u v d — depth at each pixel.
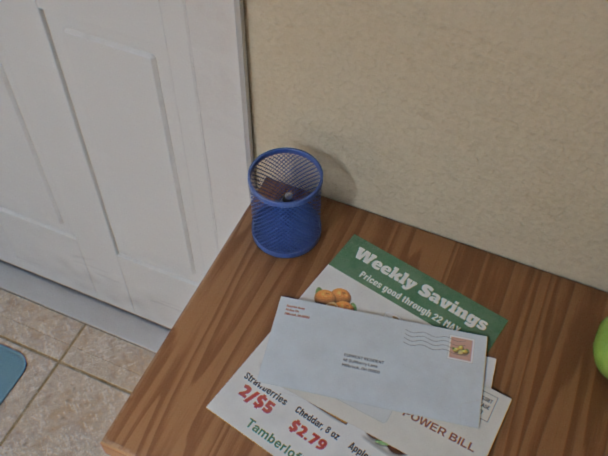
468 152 0.788
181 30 1.010
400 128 0.804
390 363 0.789
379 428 0.749
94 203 1.452
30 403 1.637
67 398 1.642
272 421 0.759
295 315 0.825
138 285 1.636
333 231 0.904
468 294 0.850
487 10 0.658
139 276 1.602
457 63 0.712
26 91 1.269
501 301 0.844
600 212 0.774
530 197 0.799
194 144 1.183
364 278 0.863
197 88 0.867
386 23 0.712
